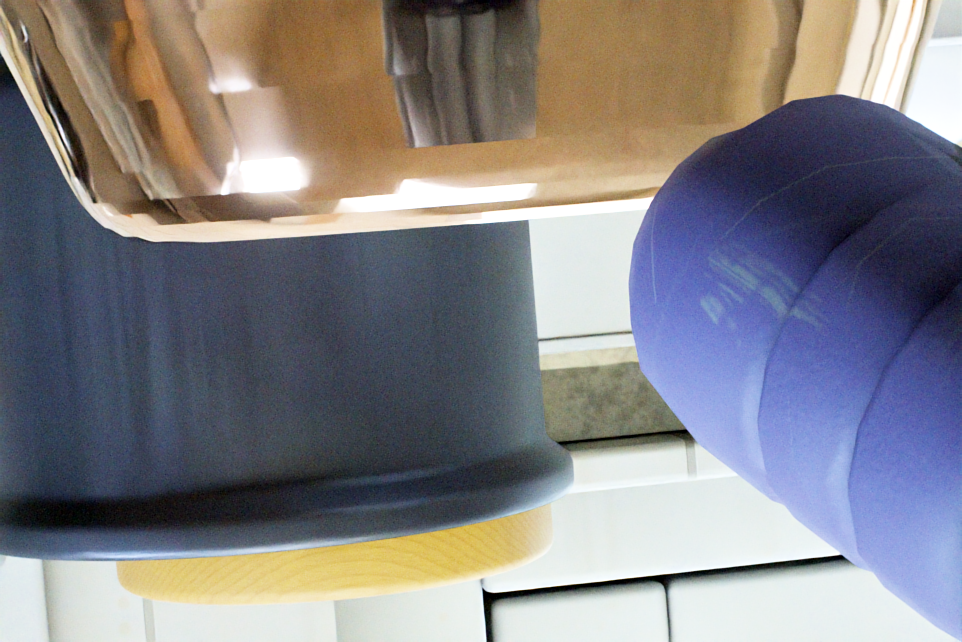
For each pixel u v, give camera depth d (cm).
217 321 41.9
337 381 42.3
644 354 13.1
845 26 19.7
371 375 42.5
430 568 54.9
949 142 13.0
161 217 20.3
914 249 11.8
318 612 70.6
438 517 42.6
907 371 11.5
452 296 43.4
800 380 11.9
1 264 43.9
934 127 36.4
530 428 45.4
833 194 12.3
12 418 44.1
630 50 18.7
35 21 20.1
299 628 70.5
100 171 20.5
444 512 42.7
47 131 21.3
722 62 19.1
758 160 12.6
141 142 19.8
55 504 43.3
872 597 84.4
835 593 84.2
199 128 19.4
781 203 12.4
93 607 69.5
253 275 41.9
